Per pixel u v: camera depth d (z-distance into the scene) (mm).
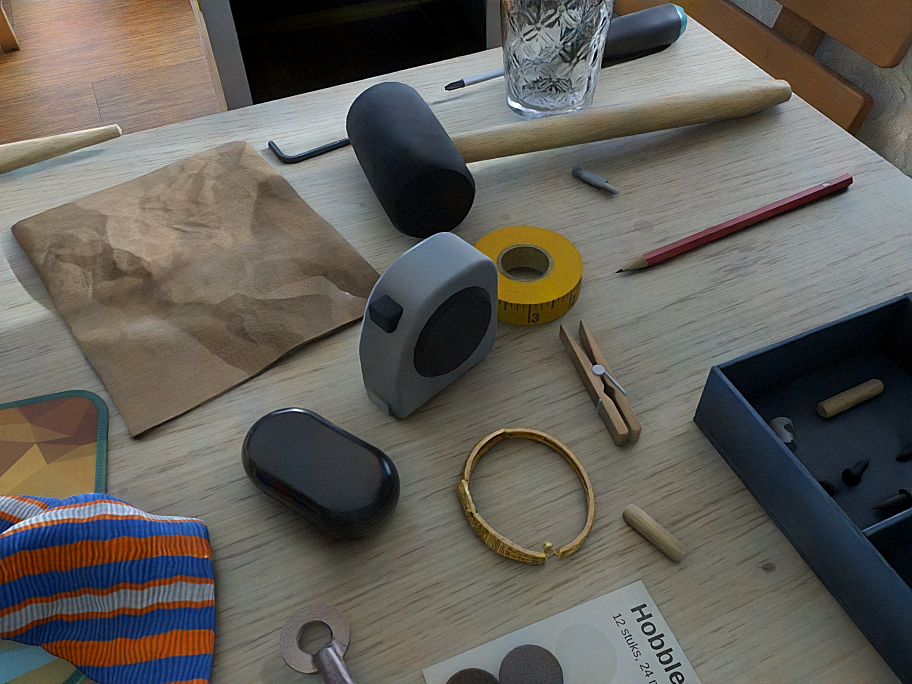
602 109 505
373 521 322
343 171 511
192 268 449
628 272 445
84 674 300
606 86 575
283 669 302
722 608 316
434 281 342
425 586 323
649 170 508
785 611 315
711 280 440
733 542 335
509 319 417
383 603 319
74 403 385
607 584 323
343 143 527
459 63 599
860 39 941
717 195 490
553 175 505
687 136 532
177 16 2226
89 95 1957
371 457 333
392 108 462
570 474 358
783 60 1039
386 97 470
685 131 536
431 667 301
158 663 295
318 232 464
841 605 315
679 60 598
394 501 328
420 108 467
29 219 474
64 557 305
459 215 457
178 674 292
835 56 1054
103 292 435
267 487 332
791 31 1049
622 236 465
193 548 322
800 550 329
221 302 425
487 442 366
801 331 414
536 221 475
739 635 309
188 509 348
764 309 425
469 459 351
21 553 301
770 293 433
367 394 389
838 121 980
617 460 362
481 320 372
